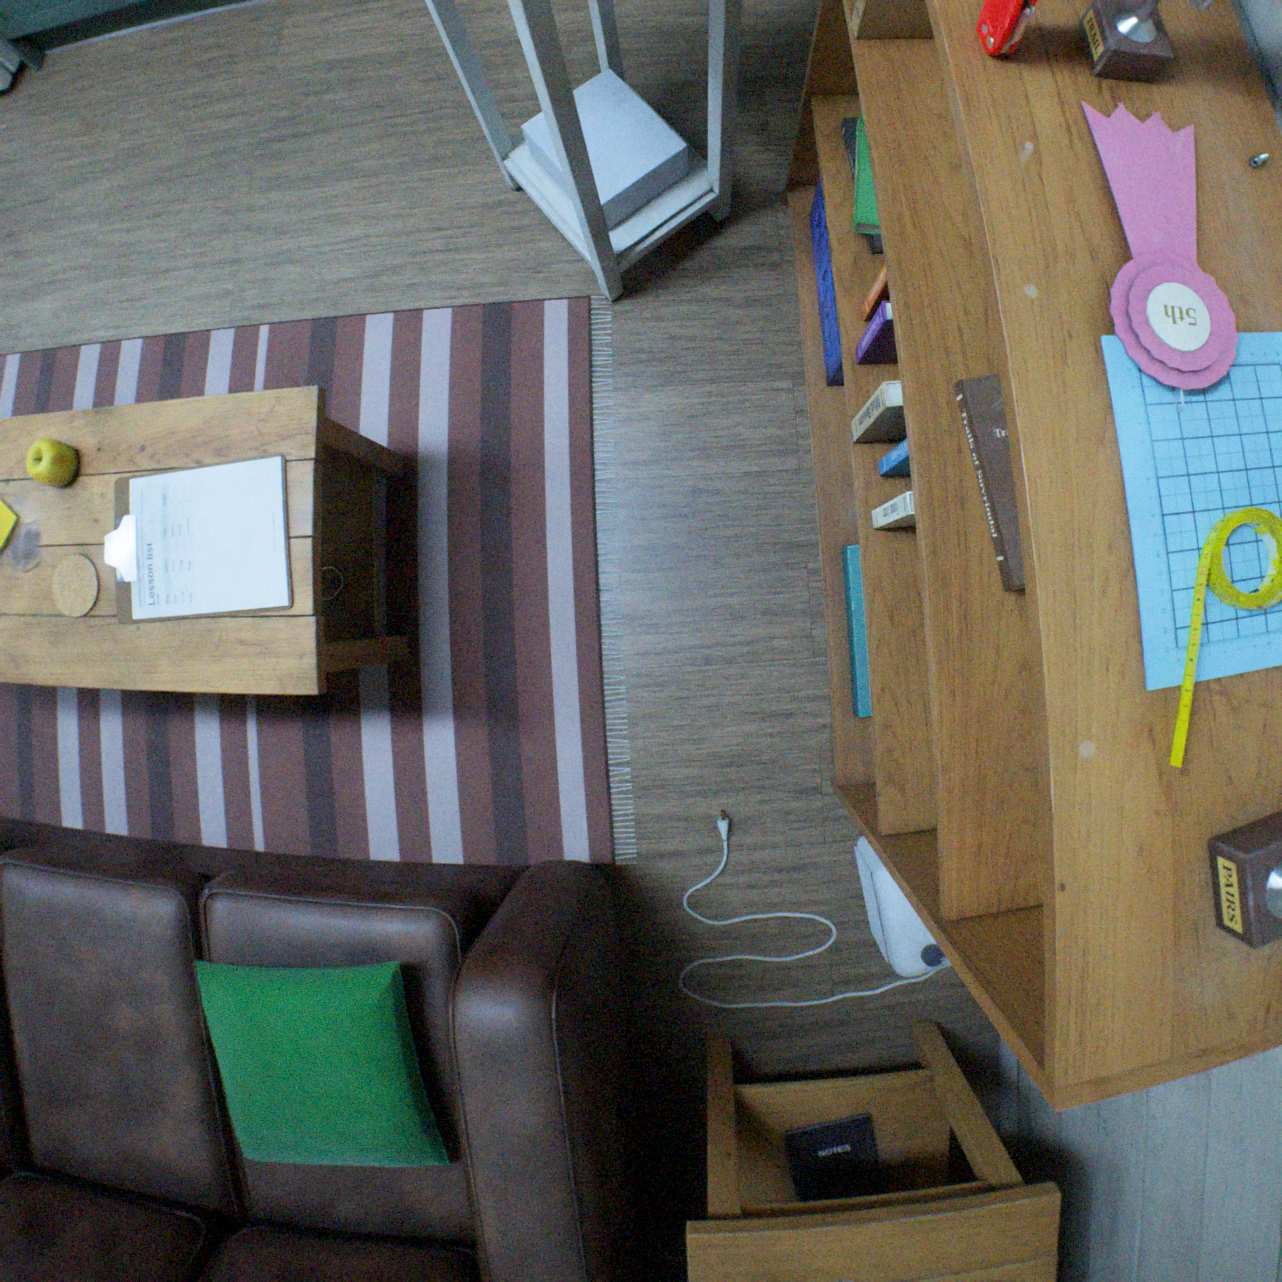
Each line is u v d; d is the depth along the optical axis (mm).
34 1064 829
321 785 1329
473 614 1413
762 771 1367
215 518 1010
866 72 891
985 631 750
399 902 952
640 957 1281
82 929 891
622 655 1406
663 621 1425
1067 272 513
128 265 1565
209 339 1521
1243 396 492
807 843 1338
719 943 1291
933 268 835
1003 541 719
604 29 1344
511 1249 654
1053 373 496
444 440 1484
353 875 1125
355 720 1360
